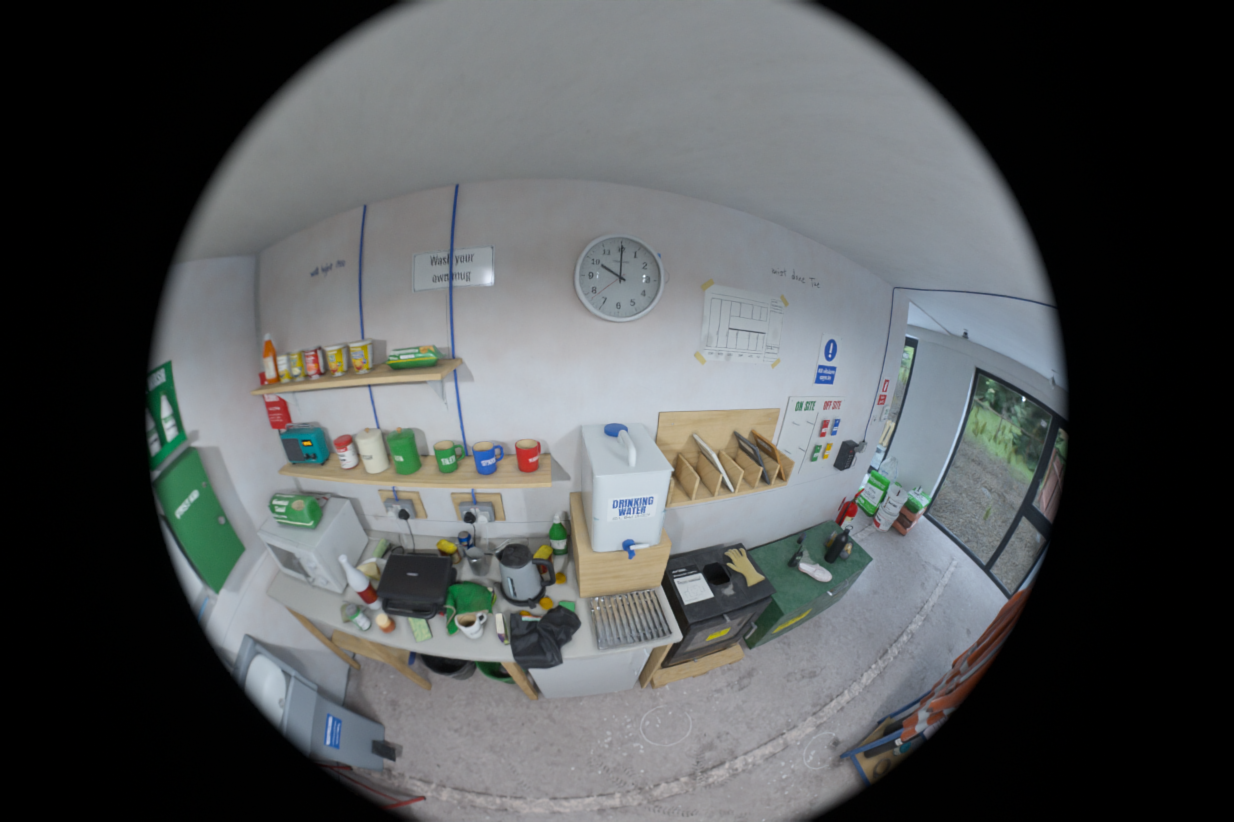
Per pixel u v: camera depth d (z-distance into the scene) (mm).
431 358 754
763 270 984
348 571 621
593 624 832
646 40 155
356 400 865
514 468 982
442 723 716
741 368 1127
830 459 1510
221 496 344
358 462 867
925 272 655
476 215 741
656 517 856
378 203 622
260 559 490
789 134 320
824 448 1430
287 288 606
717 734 776
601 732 857
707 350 1066
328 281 671
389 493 1013
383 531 1091
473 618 768
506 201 744
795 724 679
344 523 836
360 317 754
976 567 903
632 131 450
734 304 1014
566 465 1138
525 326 917
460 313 854
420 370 739
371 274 720
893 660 748
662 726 883
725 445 1240
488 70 201
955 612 689
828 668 977
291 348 702
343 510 849
